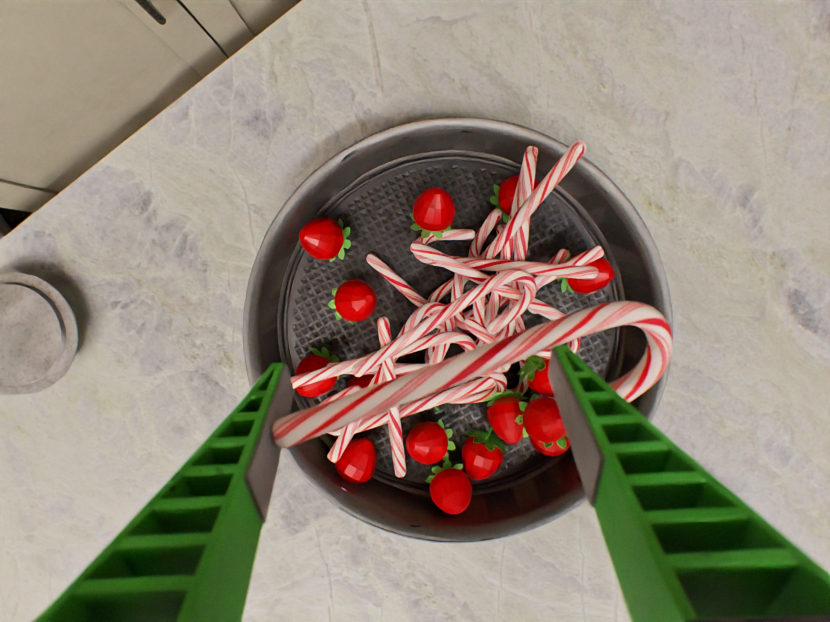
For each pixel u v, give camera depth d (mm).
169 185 411
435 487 374
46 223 416
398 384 148
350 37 398
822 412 407
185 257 414
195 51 787
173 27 713
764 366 406
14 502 434
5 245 418
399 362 407
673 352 408
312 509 426
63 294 420
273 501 427
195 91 405
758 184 396
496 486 408
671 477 111
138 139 409
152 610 102
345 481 375
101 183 412
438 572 426
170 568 111
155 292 417
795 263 400
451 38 396
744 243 400
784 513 414
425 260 375
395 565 427
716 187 398
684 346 407
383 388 147
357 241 401
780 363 406
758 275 401
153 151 409
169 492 120
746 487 413
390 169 394
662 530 104
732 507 103
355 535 426
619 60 393
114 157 411
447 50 397
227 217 411
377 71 399
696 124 395
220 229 412
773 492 413
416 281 403
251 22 825
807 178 395
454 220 399
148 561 110
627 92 395
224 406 422
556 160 343
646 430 125
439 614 429
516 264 343
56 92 692
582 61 394
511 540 423
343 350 407
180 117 407
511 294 350
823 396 406
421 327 336
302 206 349
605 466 118
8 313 386
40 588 439
